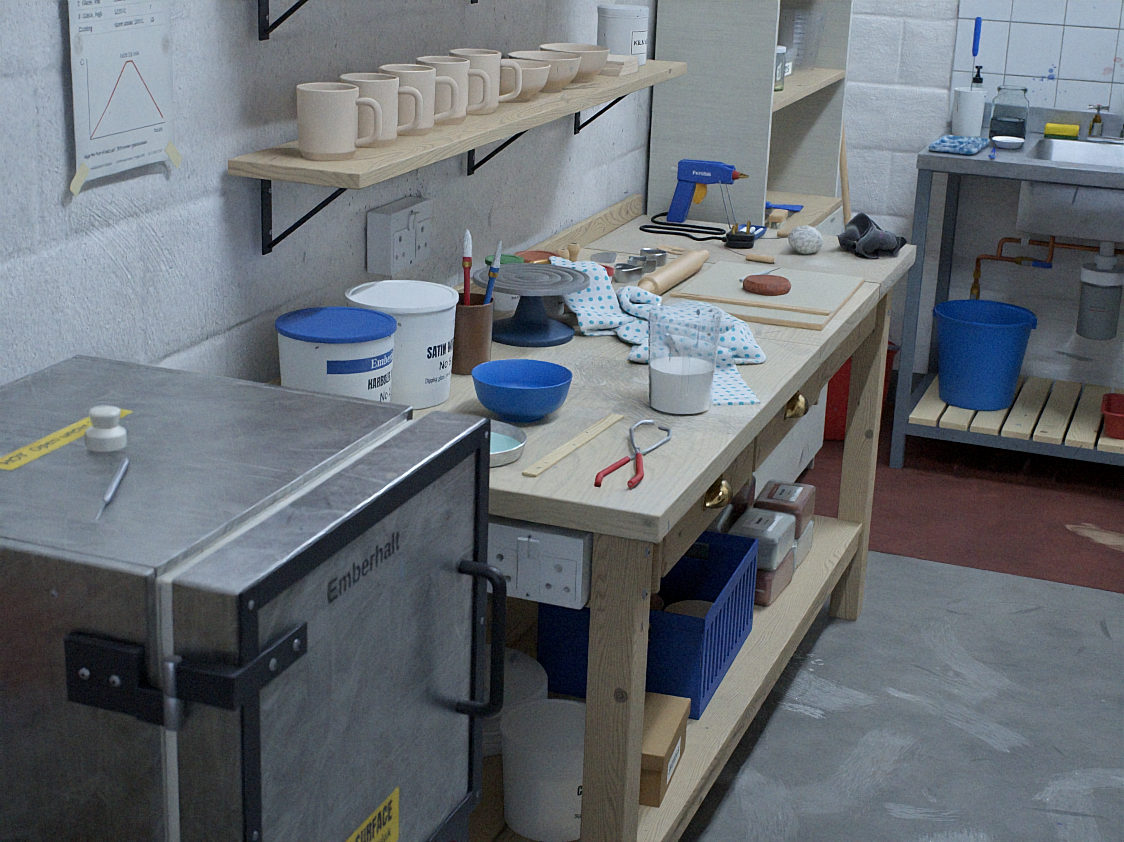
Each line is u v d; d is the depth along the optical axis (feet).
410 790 5.924
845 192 17.164
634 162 13.468
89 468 5.476
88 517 5.092
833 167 15.761
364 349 8.062
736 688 10.512
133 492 5.294
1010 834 10.566
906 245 12.741
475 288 10.637
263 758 4.902
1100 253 16.564
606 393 9.119
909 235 18.083
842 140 17.076
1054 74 17.112
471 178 10.626
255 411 6.065
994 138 16.399
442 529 5.861
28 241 6.763
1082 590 14.109
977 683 12.467
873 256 12.326
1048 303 17.765
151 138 7.362
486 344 9.327
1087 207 15.722
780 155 15.904
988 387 16.669
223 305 8.173
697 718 10.111
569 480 7.870
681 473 8.008
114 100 7.083
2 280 6.658
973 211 17.781
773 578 11.615
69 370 6.438
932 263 18.076
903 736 11.684
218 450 5.675
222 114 7.920
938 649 12.974
